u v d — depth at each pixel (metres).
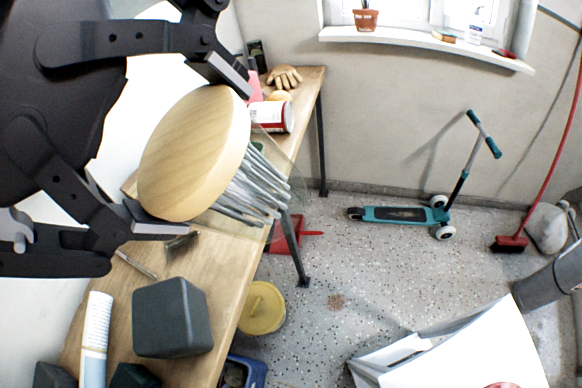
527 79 0.490
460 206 1.146
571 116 0.377
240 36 0.786
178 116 0.103
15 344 0.122
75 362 0.204
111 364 0.214
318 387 0.710
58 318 0.233
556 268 0.448
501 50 0.467
